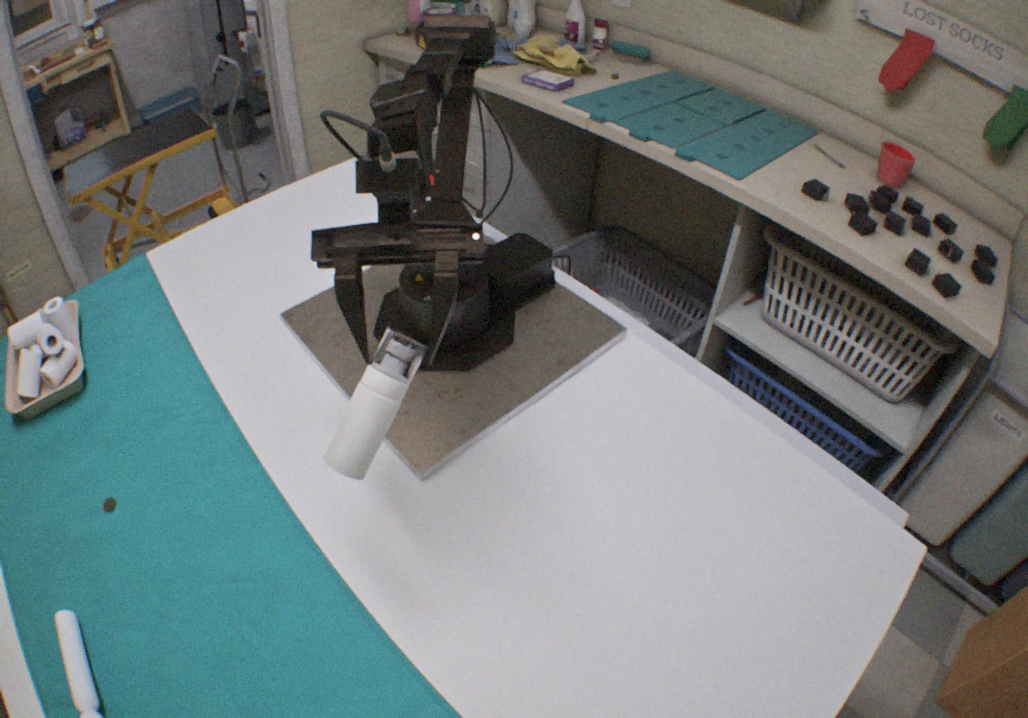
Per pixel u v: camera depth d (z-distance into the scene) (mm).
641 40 1863
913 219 1142
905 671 1176
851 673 489
